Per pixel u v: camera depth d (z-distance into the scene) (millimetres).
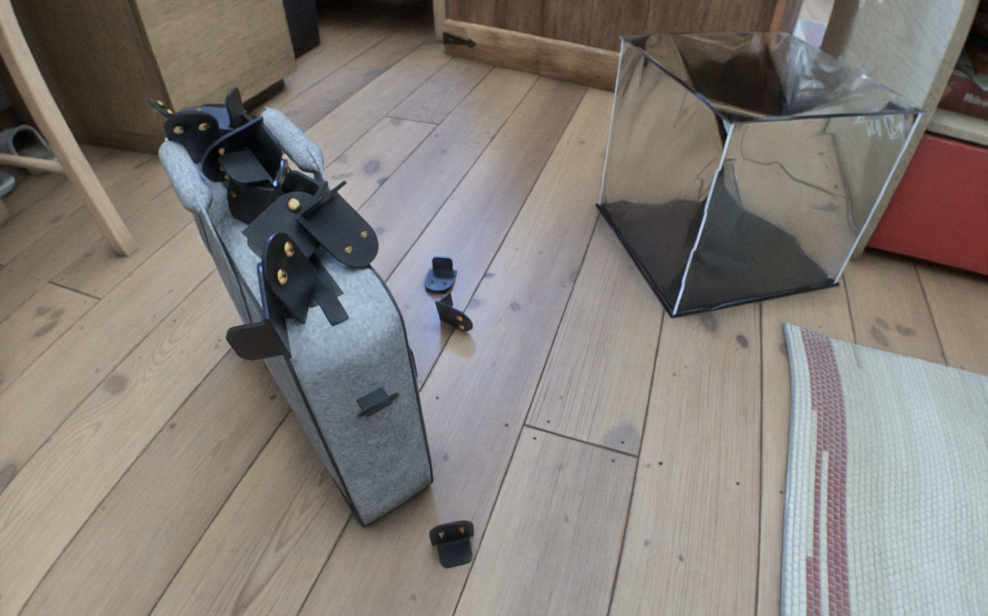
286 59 1310
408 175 1066
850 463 598
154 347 735
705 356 729
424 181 1050
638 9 1218
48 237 930
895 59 800
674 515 568
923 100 680
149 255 886
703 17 1153
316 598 504
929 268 873
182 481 589
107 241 917
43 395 669
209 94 1108
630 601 505
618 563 533
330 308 371
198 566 520
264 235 366
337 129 1215
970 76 712
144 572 512
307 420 437
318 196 400
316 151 423
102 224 838
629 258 880
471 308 795
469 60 1534
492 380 698
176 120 416
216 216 446
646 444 631
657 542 547
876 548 525
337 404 393
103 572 508
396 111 1282
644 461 615
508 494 586
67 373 698
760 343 748
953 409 650
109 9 903
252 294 380
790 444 620
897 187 790
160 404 665
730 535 551
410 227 940
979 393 667
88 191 791
